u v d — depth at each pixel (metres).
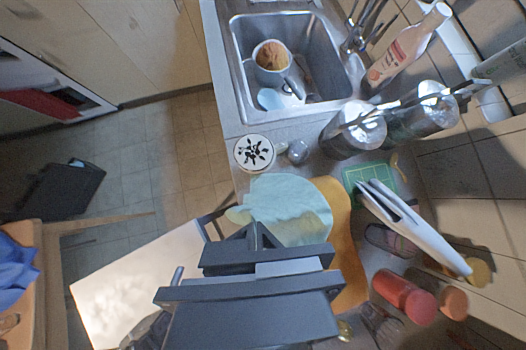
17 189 1.037
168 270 0.314
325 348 0.307
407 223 0.162
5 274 0.359
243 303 0.061
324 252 0.079
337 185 0.304
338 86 0.490
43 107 0.819
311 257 0.079
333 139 0.316
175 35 0.778
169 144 1.245
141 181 1.171
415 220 0.171
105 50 0.712
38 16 0.506
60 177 0.792
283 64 0.519
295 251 0.081
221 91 0.388
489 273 0.261
